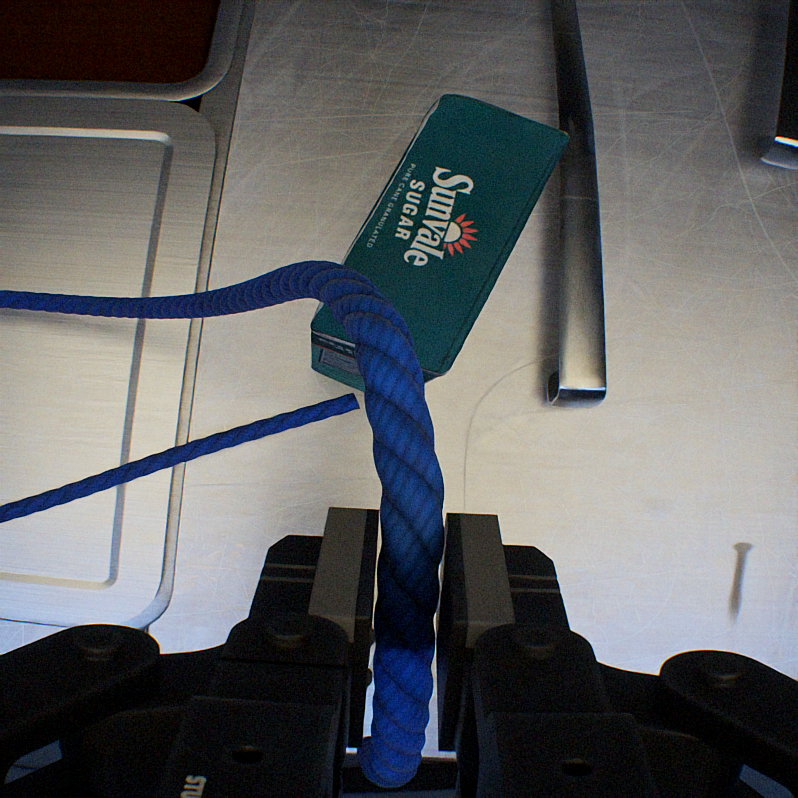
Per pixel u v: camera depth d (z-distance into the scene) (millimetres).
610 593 491
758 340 500
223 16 487
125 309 375
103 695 106
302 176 491
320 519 485
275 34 493
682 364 497
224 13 488
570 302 467
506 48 499
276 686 109
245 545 483
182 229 479
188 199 480
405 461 154
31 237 476
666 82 503
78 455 474
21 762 1295
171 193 480
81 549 472
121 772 112
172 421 476
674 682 112
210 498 483
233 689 107
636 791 85
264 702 98
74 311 408
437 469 155
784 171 505
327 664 113
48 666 109
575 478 493
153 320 477
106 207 479
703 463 496
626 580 492
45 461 473
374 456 158
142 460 466
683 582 493
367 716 483
